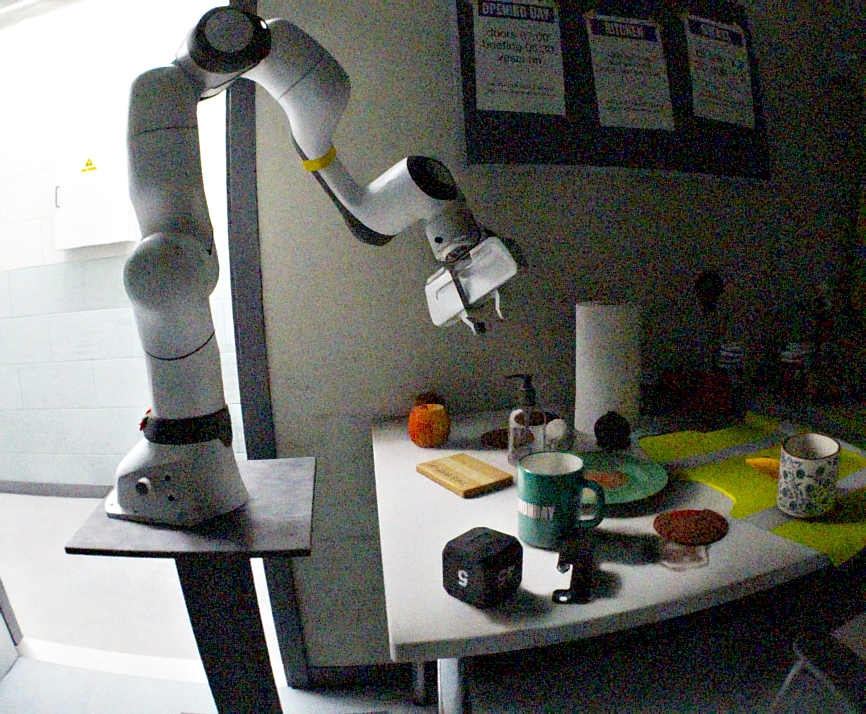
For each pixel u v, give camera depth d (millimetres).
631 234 1220
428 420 1020
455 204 990
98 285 2393
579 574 580
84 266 2373
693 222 1227
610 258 1225
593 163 1172
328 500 1261
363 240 992
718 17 1133
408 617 533
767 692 1065
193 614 813
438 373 1235
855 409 999
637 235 1222
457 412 1252
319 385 1221
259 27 712
